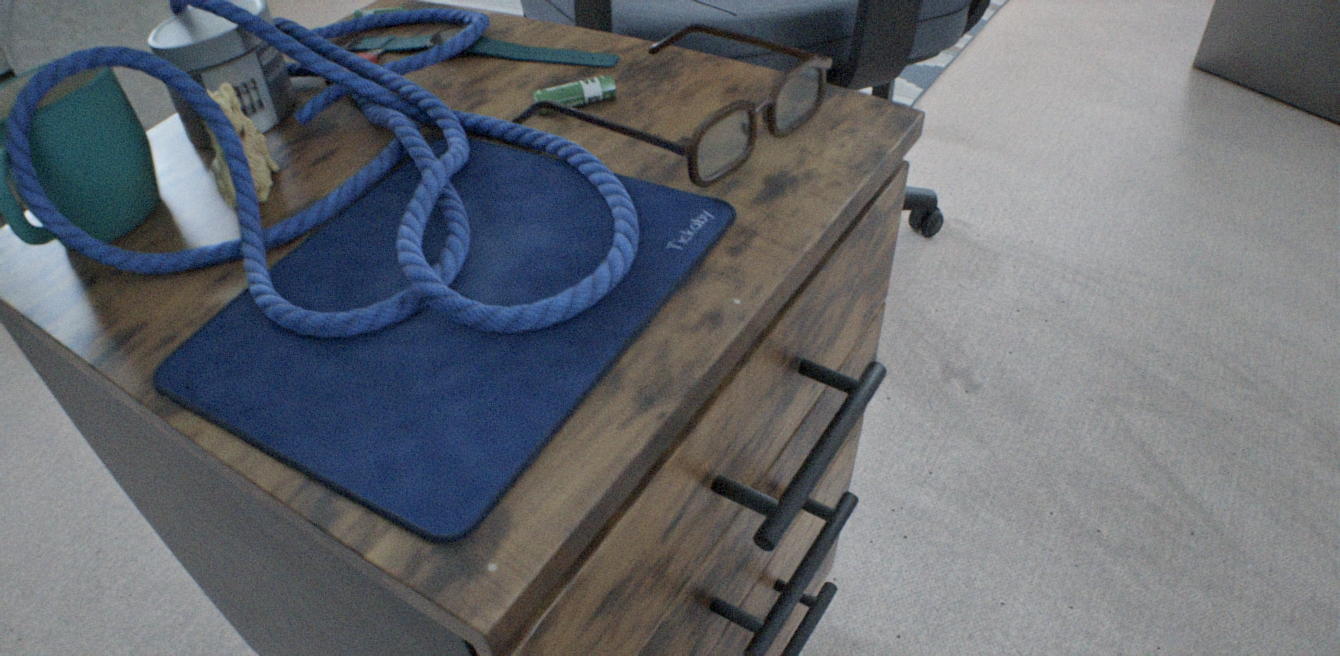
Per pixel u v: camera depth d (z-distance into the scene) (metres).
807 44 0.865
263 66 0.492
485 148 0.473
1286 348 1.167
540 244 0.411
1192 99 1.688
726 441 0.422
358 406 0.348
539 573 0.299
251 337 0.381
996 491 1.025
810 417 0.545
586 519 0.314
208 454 0.344
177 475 0.444
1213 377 1.133
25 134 0.372
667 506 0.389
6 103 0.410
